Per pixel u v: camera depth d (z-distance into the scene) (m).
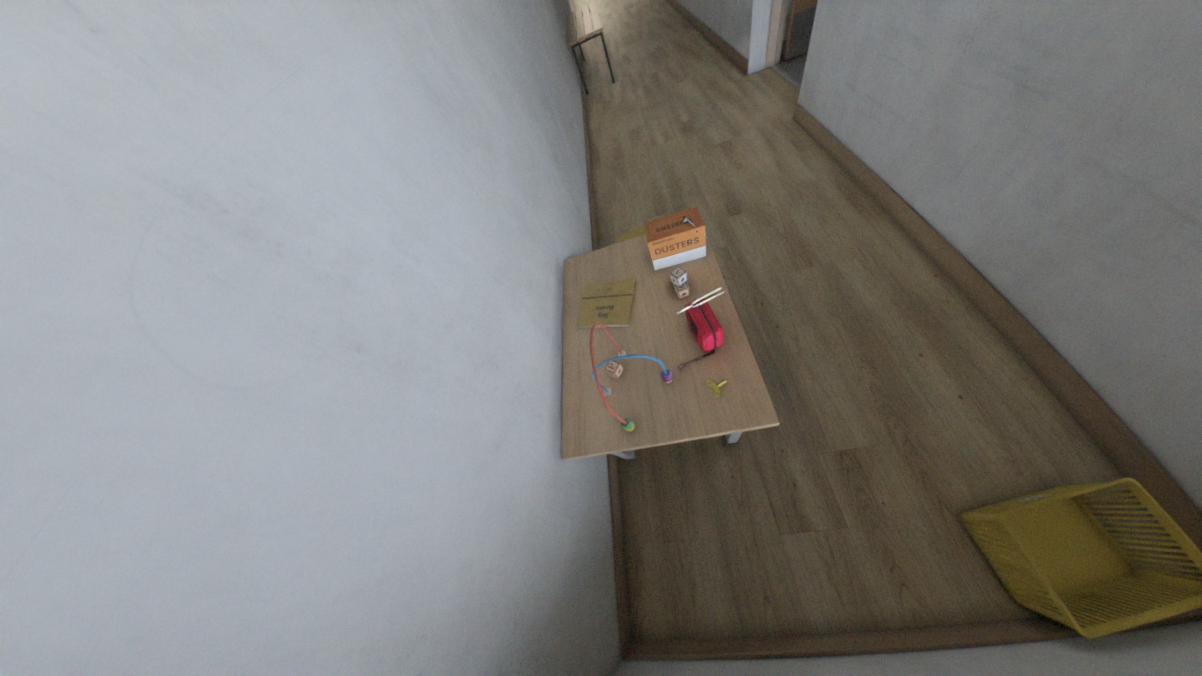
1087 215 0.633
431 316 0.404
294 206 0.269
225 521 0.187
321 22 0.332
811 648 0.647
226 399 0.201
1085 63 0.568
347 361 0.286
